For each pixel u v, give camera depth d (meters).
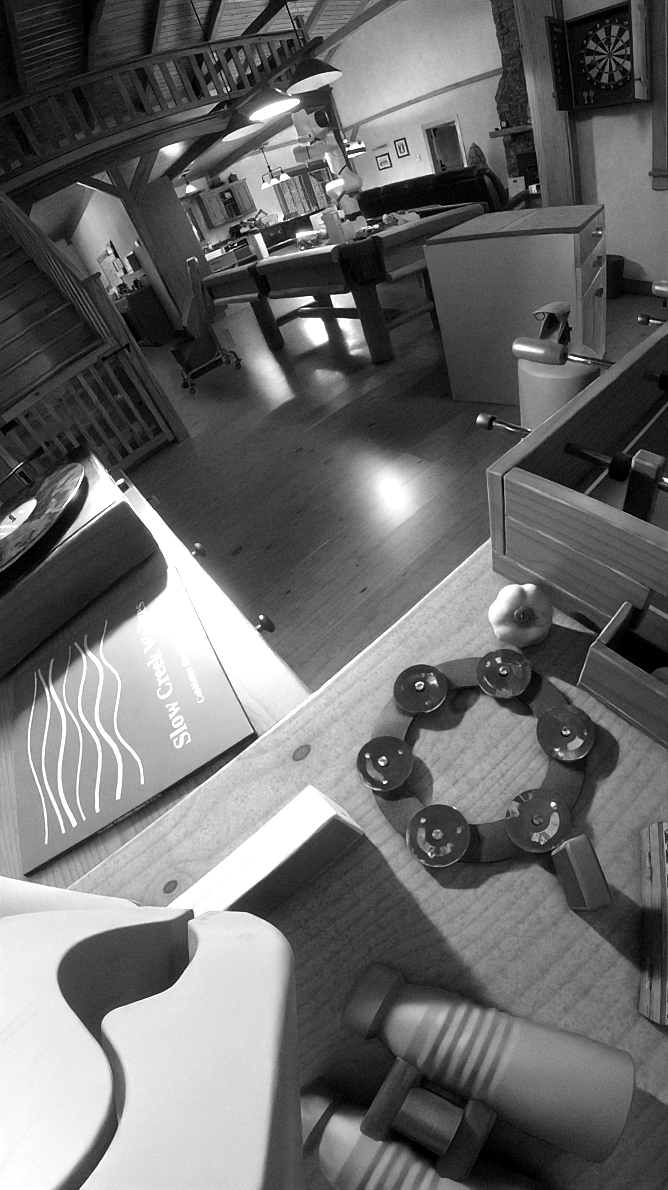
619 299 2.378
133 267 4.894
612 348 1.947
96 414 2.667
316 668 1.267
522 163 5.647
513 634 0.305
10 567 0.573
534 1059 0.128
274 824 0.225
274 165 7.713
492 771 0.269
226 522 1.909
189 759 0.397
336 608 1.389
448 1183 0.102
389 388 2.292
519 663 0.305
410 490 1.651
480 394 1.890
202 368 3.264
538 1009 0.169
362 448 1.954
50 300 2.910
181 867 0.287
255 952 0.065
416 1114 0.125
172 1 3.520
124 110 5.486
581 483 0.358
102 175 3.735
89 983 0.060
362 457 1.904
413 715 0.311
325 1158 0.121
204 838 0.299
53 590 0.570
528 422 0.966
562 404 0.860
